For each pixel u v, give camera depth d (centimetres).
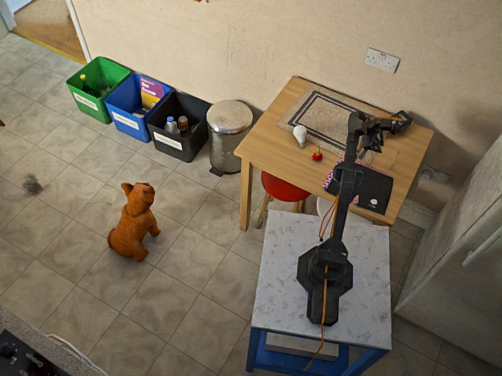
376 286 156.1
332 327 147.5
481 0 154.5
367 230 169.0
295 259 161.5
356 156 161.4
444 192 232.1
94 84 310.8
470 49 169.2
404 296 220.3
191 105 286.3
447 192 231.0
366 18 182.1
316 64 213.5
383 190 182.8
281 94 215.0
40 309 227.8
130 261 244.0
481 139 196.4
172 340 220.0
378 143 175.9
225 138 249.9
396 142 198.8
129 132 291.6
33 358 127.3
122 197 268.0
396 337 222.9
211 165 282.8
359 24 185.8
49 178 275.1
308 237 166.8
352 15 184.4
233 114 249.3
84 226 256.1
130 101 301.6
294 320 148.6
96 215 260.4
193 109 288.4
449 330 209.2
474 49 168.4
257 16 210.6
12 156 284.4
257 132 200.7
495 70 170.2
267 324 147.7
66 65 335.3
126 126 287.0
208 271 241.5
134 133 289.0
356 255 162.9
